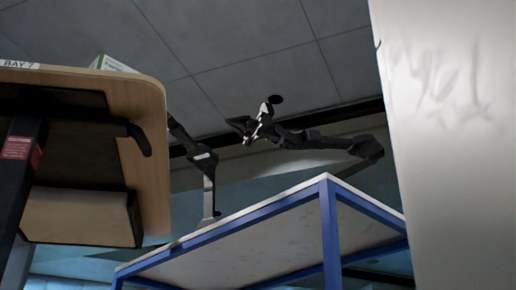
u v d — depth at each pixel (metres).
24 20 4.063
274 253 1.501
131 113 0.956
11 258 5.714
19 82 0.881
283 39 4.209
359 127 4.947
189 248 1.405
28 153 0.876
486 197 0.248
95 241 1.402
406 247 1.375
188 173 5.615
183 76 4.637
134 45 4.295
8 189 0.832
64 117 0.936
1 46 4.327
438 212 0.299
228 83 4.716
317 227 1.327
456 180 0.280
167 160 1.115
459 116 0.282
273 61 4.445
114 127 0.946
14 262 5.660
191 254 1.519
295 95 4.859
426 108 0.328
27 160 0.869
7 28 4.143
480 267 0.248
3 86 0.882
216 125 5.318
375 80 4.649
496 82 0.247
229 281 1.749
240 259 1.551
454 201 0.280
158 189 1.229
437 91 0.313
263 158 5.301
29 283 7.959
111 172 1.146
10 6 3.938
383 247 1.426
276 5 3.893
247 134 1.472
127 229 1.324
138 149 1.069
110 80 0.873
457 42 0.291
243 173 5.299
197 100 4.948
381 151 1.604
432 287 0.299
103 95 0.900
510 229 0.226
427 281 0.307
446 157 0.294
